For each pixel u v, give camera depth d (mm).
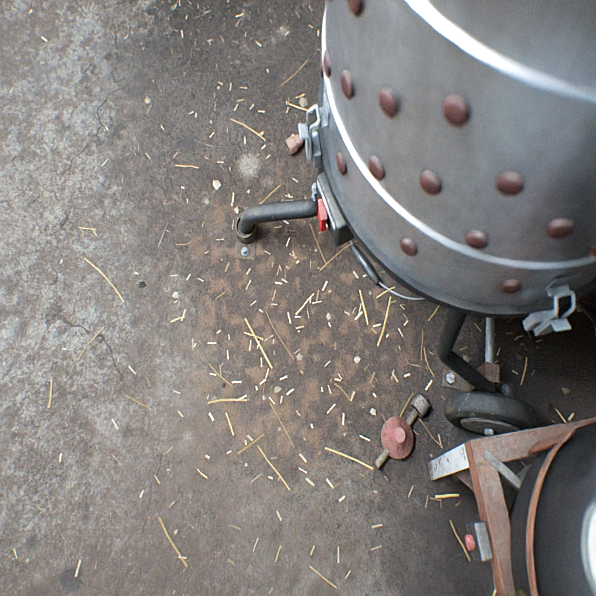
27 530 1020
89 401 1090
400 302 1141
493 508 729
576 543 534
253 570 989
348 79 548
